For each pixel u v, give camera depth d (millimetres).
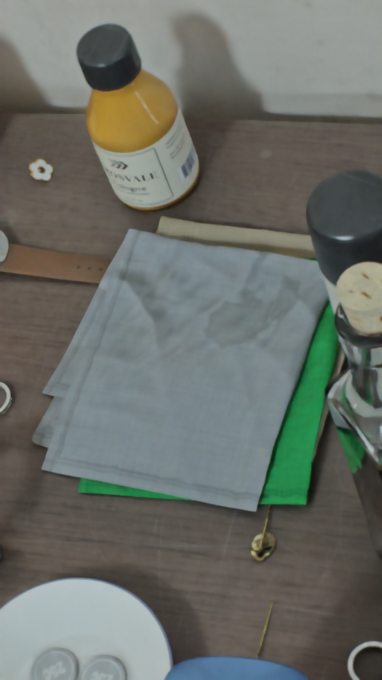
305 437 854
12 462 912
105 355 917
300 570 829
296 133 978
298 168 964
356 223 744
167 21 987
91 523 877
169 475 873
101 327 930
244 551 843
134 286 934
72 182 1007
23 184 1018
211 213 965
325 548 831
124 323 924
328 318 881
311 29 959
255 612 824
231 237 940
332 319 880
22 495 898
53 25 1019
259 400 871
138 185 952
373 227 741
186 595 839
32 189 1013
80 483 890
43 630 837
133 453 884
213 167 982
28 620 837
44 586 836
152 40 1006
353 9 935
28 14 1017
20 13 1018
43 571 870
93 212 990
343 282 627
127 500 878
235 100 1034
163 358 903
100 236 979
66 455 899
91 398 905
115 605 825
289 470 851
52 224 994
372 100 998
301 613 816
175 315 916
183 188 964
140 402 894
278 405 863
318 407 859
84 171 1009
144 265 939
